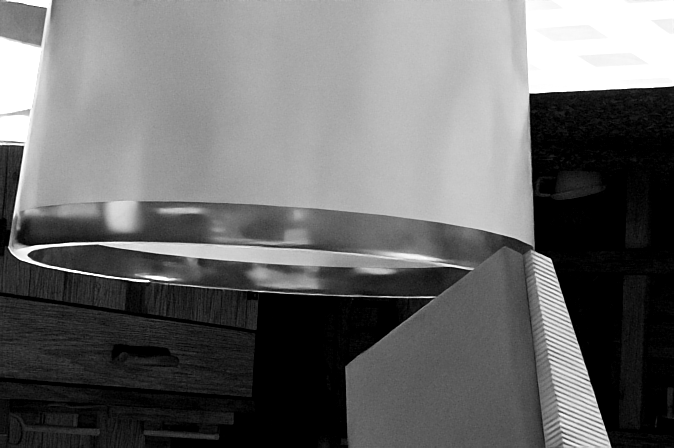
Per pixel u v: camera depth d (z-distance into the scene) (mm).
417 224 200
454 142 205
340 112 198
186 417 3395
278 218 195
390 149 200
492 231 209
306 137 197
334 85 199
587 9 432
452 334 113
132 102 201
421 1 205
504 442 104
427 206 201
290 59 198
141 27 203
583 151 5099
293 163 196
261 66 198
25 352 2908
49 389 2968
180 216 196
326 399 6047
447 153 204
